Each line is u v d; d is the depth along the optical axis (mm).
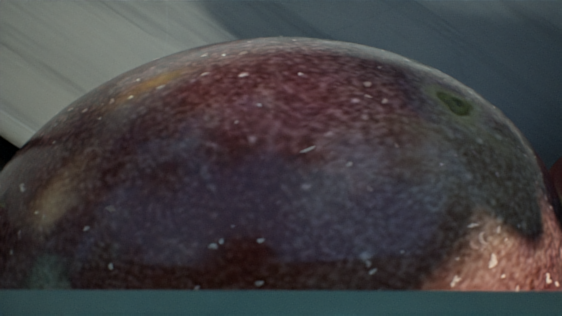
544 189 92
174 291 56
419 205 80
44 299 54
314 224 78
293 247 78
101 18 198
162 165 82
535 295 56
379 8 202
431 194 81
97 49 198
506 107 202
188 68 91
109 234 82
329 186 79
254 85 86
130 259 81
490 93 202
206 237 79
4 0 197
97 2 198
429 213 81
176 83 89
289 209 79
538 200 90
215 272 78
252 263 78
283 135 82
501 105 202
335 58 90
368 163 81
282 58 90
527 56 203
